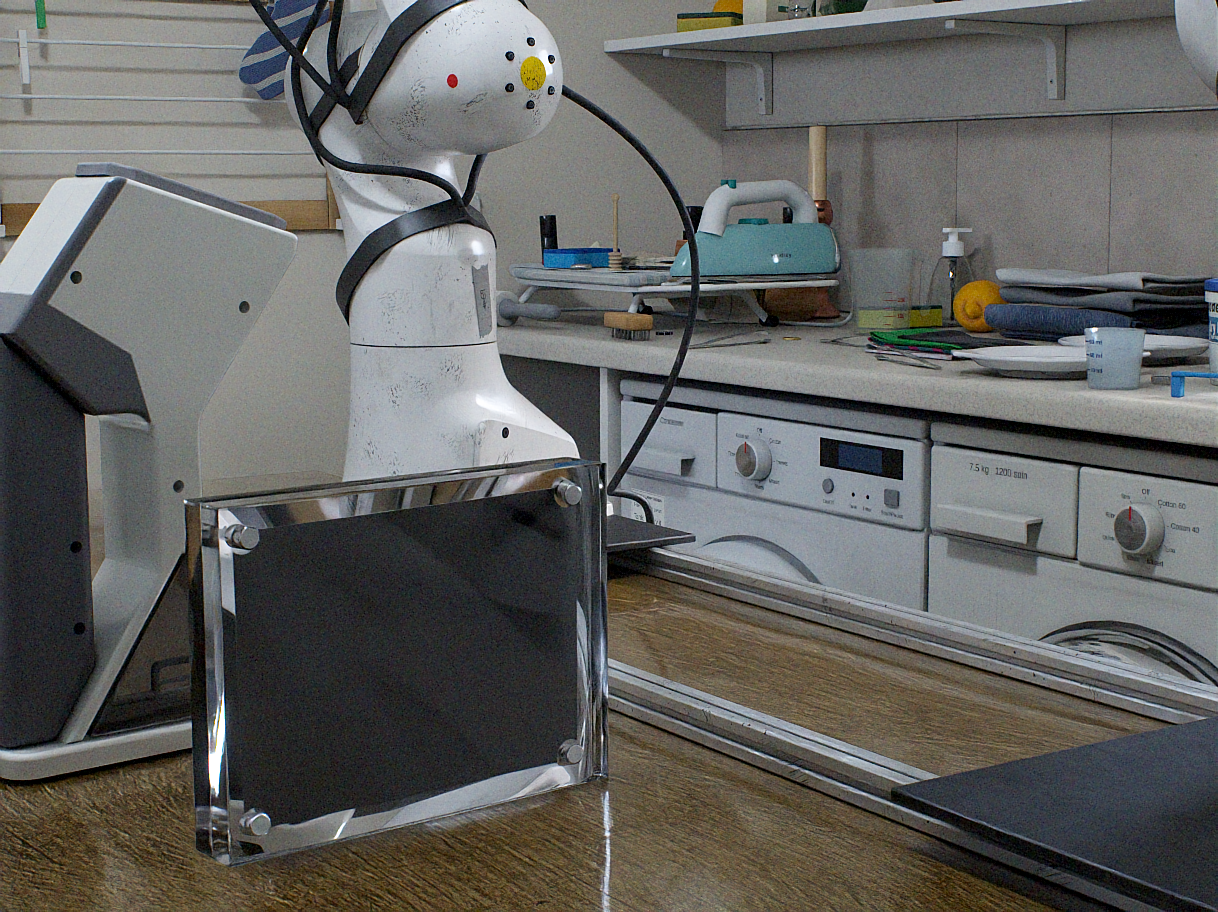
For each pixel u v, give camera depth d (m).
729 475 2.474
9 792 0.939
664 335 2.727
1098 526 1.971
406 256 1.438
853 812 0.903
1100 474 1.964
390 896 0.799
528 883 0.813
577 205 3.291
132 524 1.002
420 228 1.441
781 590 1.322
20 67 2.703
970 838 0.846
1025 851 0.786
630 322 2.621
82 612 0.968
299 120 1.516
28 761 0.947
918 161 3.031
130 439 0.996
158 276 0.970
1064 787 0.850
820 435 2.320
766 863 0.836
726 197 2.683
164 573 0.988
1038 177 2.826
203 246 0.985
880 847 0.855
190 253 0.980
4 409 0.935
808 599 1.298
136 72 2.854
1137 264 2.688
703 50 3.238
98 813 0.907
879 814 0.897
